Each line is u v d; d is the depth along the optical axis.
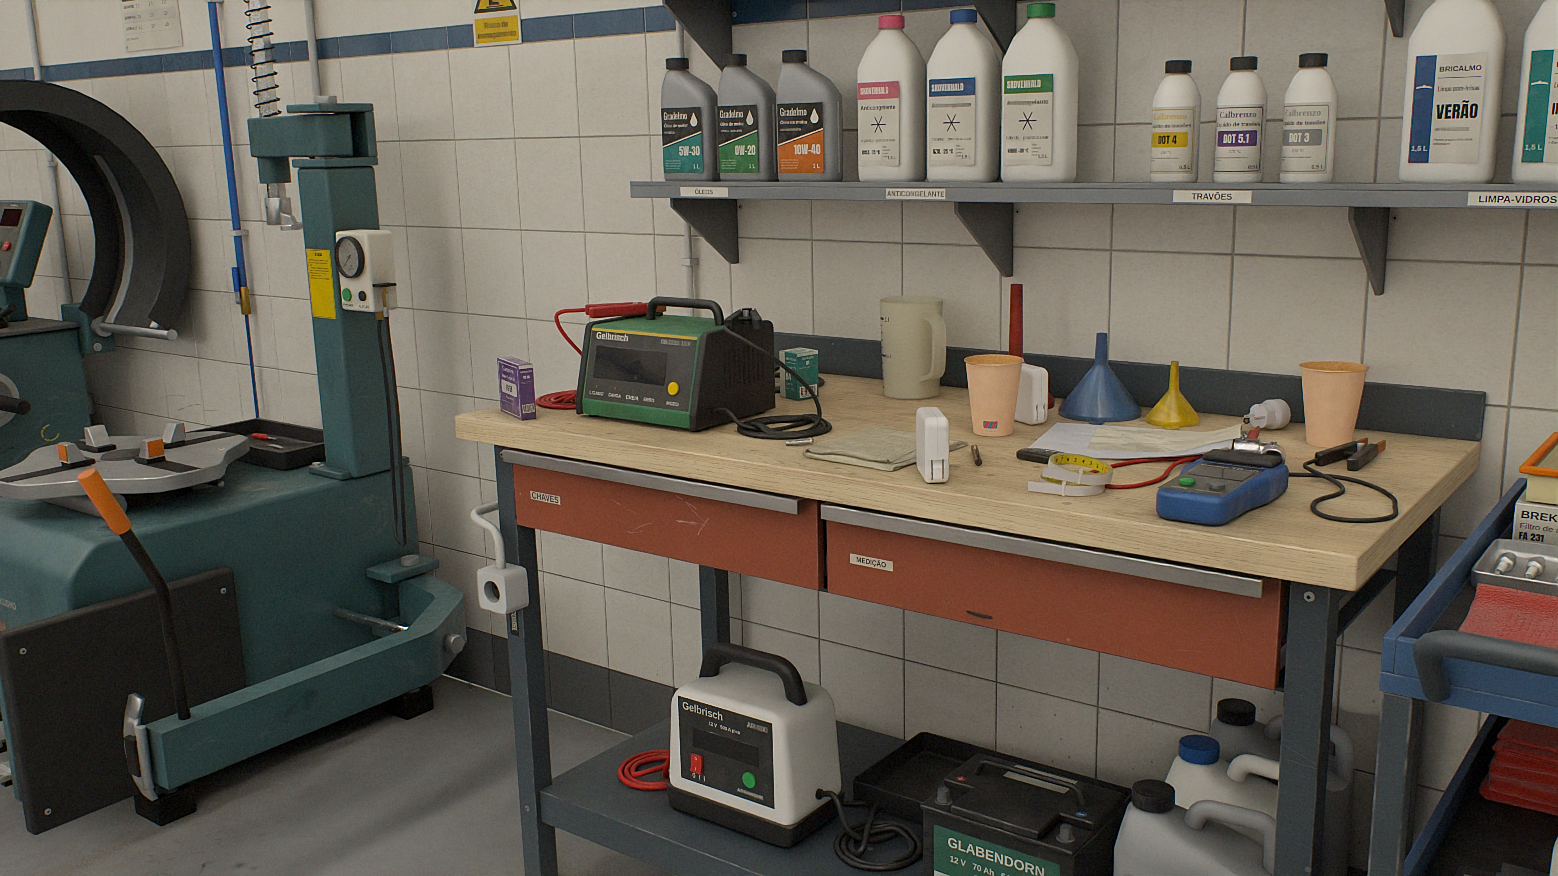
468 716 3.290
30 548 2.713
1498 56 1.723
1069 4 2.200
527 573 2.372
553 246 3.010
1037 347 2.350
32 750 2.538
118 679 2.656
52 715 2.561
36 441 3.973
